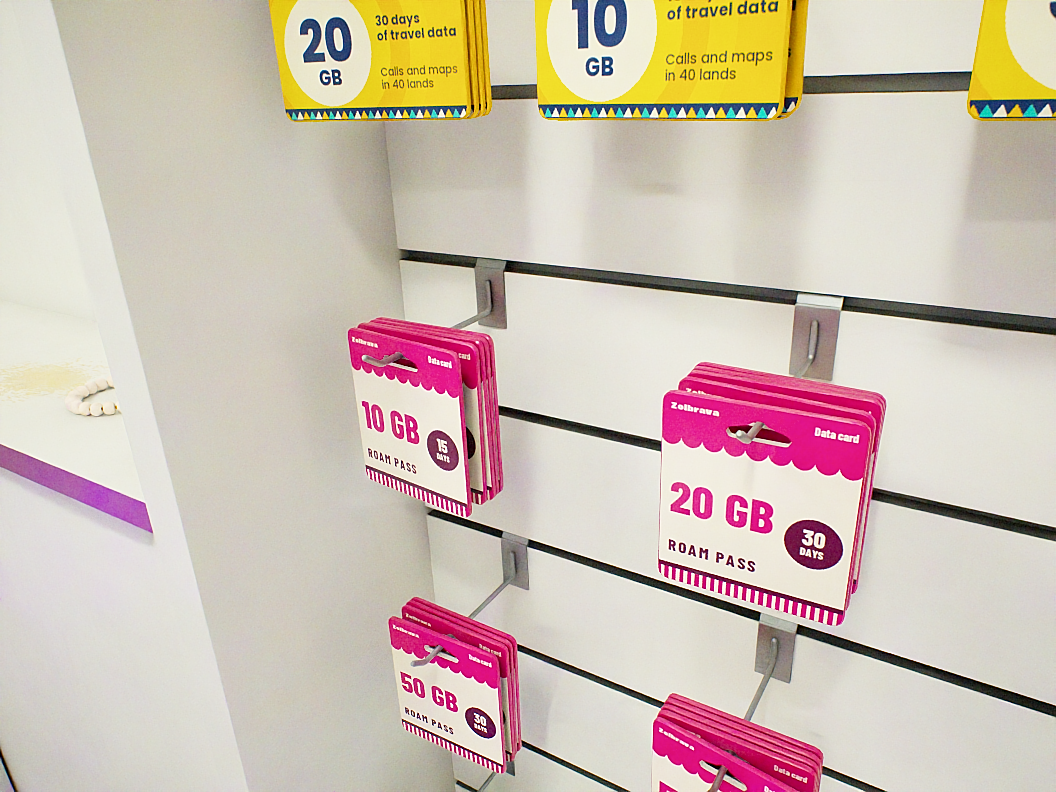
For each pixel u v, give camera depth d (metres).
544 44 0.376
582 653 0.653
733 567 0.417
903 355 0.432
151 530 0.510
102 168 0.403
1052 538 0.428
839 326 0.445
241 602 0.533
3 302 0.981
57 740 0.872
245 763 0.563
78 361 0.760
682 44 0.335
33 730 0.908
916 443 0.446
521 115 0.506
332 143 0.530
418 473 0.525
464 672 0.578
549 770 0.732
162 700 0.669
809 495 0.380
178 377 0.462
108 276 0.426
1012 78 0.278
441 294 0.596
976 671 0.474
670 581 0.576
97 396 0.673
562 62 0.373
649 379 0.525
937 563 0.464
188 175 0.444
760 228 0.450
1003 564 0.444
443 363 0.472
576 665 0.662
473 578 0.693
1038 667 0.454
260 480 0.529
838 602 0.393
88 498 0.545
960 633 0.471
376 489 0.633
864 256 0.425
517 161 0.520
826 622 0.400
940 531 0.456
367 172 0.562
